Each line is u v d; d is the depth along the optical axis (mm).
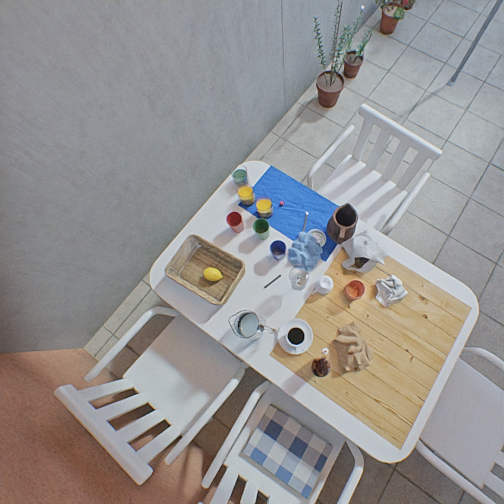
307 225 1292
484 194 2161
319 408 1075
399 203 1659
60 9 814
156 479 1217
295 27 1794
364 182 1691
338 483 1609
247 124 1959
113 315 1870
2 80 795
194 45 1248
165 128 1371
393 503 1584
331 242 1270
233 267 1228
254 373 1776
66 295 1435
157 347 1407
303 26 1862
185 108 1406
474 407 1342
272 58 1773
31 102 878
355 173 1708
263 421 1281
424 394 1091
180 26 1145
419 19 2703
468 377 1381
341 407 1076
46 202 1086
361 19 2559
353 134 2310
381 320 1172
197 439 1665
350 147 2272
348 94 2431
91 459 1100
